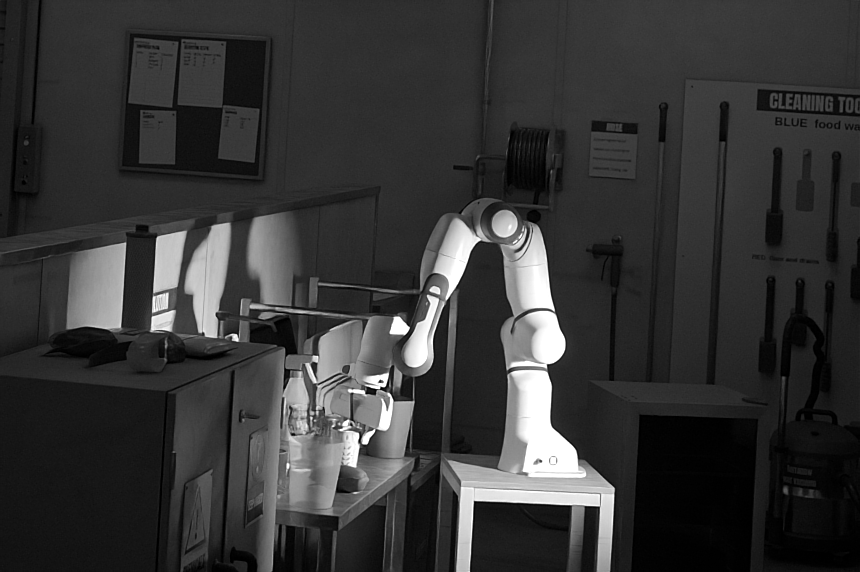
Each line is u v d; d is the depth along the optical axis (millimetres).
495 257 9681
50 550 4291
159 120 10059
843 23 9350
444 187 9748
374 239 7997
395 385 6006
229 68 9988
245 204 6560
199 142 10010
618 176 9556
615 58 9582
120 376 4393
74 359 4594
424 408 9735
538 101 9658
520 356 5684
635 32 9565
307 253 7088
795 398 9332
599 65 9598
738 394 7455
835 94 9335
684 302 9460
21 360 4535
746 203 9410
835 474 8865
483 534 9089
